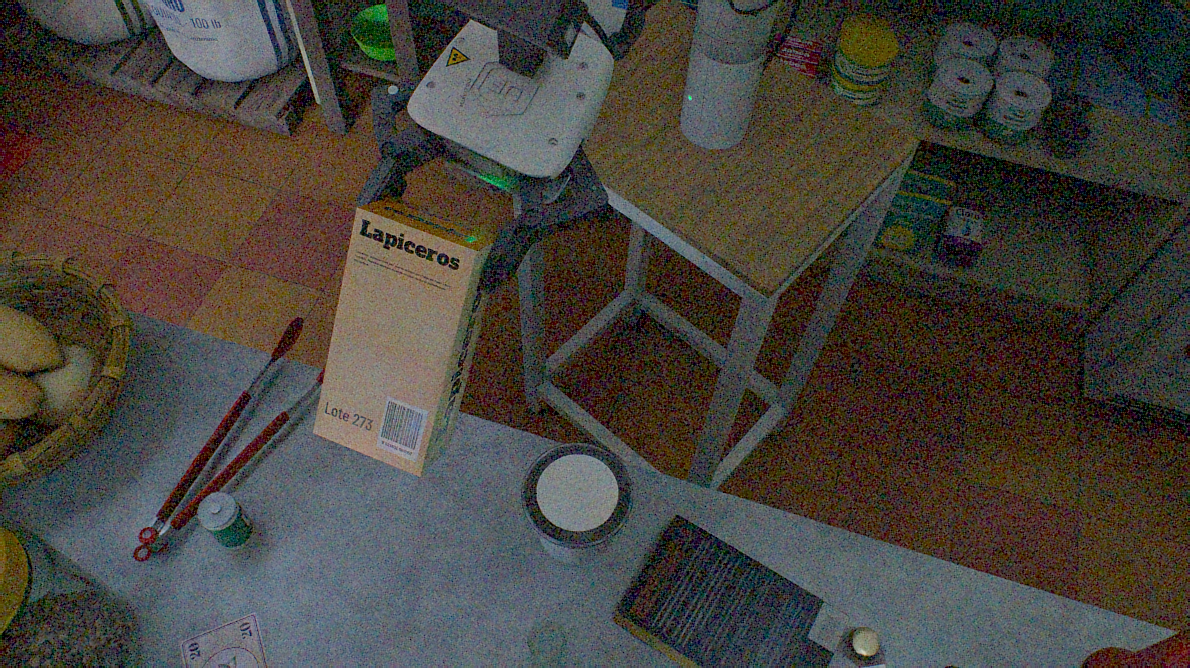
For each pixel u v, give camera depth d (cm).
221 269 211.9
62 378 84.6
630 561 82.5
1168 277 174.3
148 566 80.6
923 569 83.1
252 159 231.3
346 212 222.8
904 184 199.1
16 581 60.3
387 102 54.6
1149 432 196.7
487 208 225.1
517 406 194.6
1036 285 202.9
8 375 82.8
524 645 78.0
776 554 83.3
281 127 234.0
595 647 78.2
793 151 118.4
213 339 93.9
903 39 189.6
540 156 51.2
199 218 220.1
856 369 202.9
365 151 234.3
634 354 203.0
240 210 221.9
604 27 54.3
